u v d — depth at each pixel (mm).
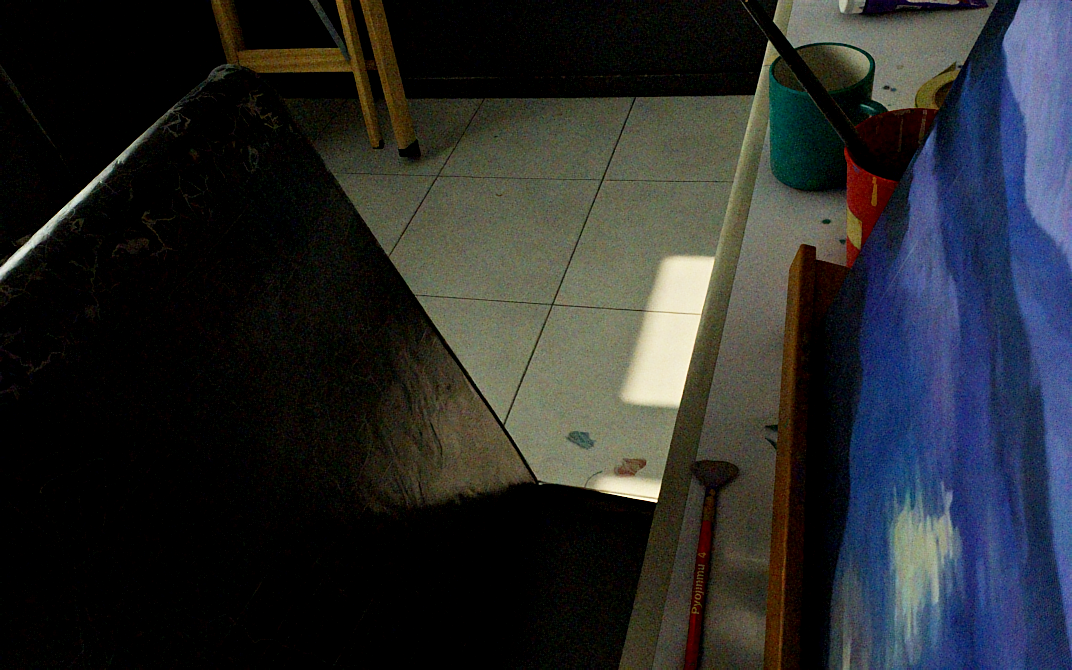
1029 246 291
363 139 2428
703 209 1950
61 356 456
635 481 1466
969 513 284
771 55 915
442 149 2323
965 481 293
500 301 1853
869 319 445
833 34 923
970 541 278
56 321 456
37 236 478
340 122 2518
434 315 1856
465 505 782
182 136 540
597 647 769
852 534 387
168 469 512
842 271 578
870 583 352
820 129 698
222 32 2216
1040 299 274
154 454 504
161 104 2359
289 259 602
